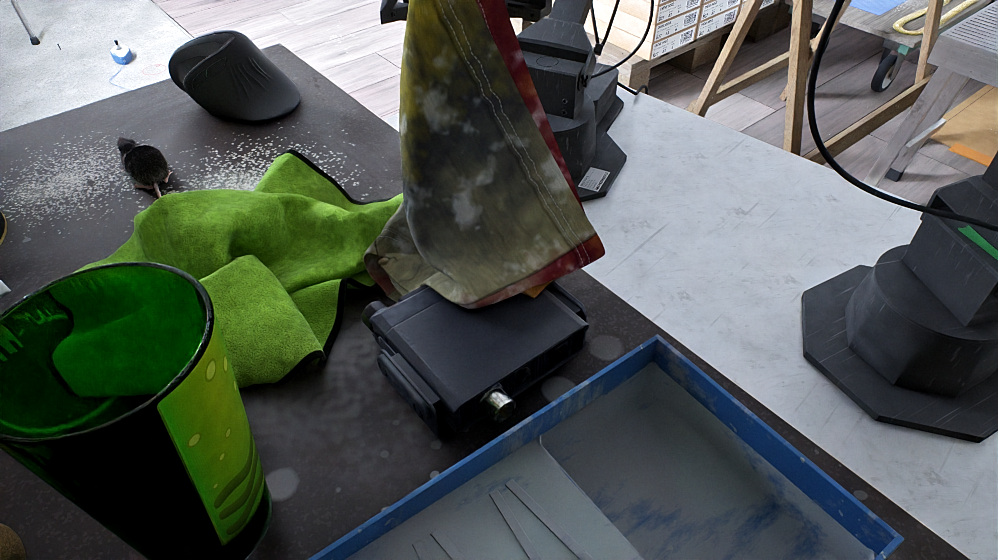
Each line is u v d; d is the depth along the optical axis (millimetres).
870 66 2383
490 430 397
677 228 798
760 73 1956
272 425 401
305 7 2812
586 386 358
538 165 415
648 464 376
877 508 359
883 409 602
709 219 809
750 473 363
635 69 2135
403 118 399
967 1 2182
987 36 1427
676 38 2151
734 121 2133
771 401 620
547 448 374
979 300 556
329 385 421
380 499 366
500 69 375
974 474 565
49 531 355
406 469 379
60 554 346
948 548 343
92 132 637
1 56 2552
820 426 600
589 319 459
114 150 615
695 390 372
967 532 529
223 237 450
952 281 580
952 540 525
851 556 325
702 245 776
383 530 314
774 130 2093
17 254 514
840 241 778
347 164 594
